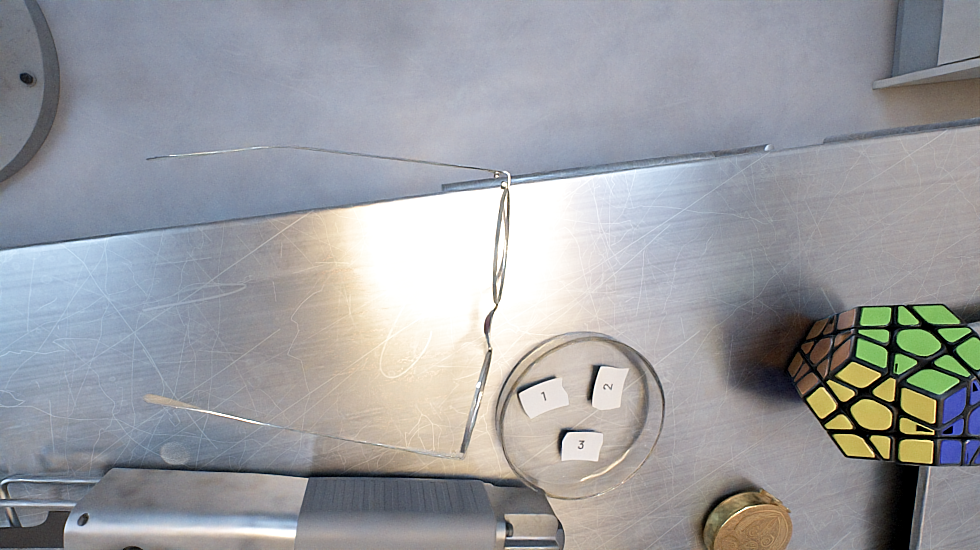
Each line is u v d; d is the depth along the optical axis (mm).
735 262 245
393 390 224
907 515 313
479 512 212
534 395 234
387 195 1077
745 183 236
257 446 217
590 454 247
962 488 291
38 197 947
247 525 186
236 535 184
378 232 206
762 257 247
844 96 1246
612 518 266
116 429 203
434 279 216
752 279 249
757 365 262
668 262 237
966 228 269
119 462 207
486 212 214
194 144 980
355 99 1020
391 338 218
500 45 1053
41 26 868
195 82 956
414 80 1035
